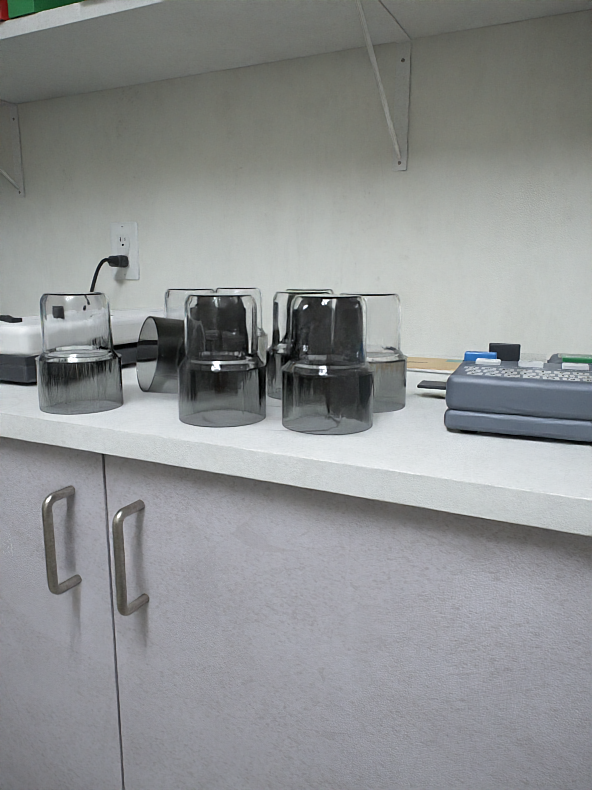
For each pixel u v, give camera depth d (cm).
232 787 58.5
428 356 101.9
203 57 104.0
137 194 123.8
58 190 132.7
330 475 45.6
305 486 46.7
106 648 62.8
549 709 43.4
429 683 47.3
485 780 46.6
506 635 43.9
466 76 93.3
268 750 55.7
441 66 94.6
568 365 55.1
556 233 91.7
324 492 48.4
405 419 58.2
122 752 65.2
